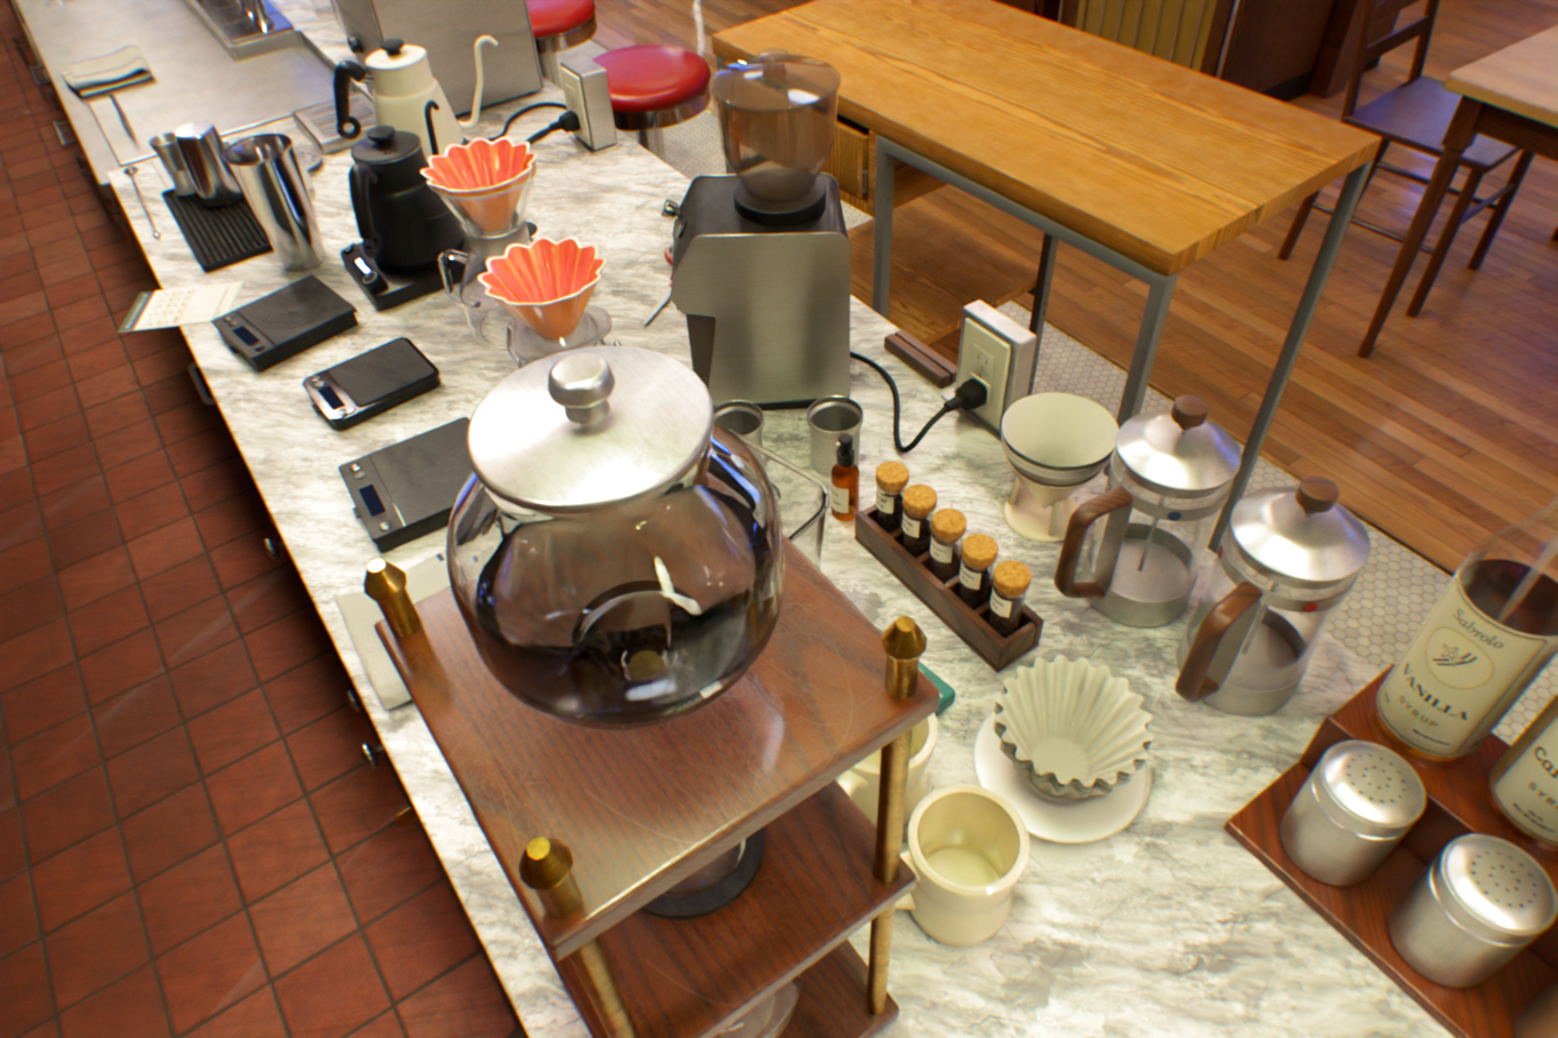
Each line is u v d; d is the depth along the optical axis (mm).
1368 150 1497
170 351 2982
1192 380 2672
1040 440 1047
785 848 582
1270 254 3074
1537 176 3336
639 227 1540
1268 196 1395
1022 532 1060
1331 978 741
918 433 1130
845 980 736
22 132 4144
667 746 425
